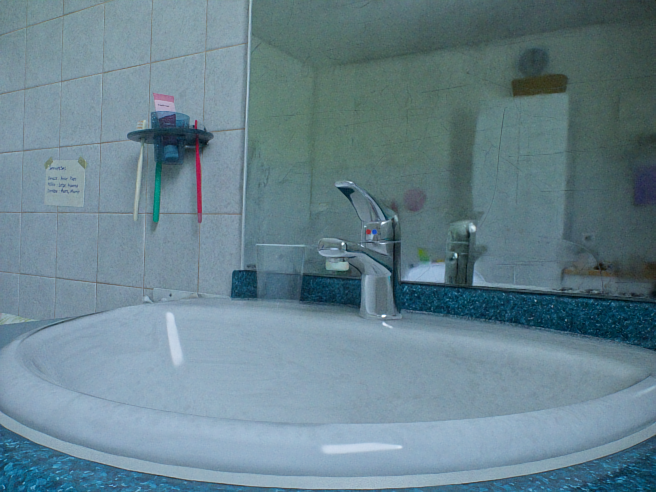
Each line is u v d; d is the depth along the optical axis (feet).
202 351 2.118
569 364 1.450
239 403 2.030
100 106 3.812
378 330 1.853
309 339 1.997
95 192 3.835
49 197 4.122
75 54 3.969
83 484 0.759
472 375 1.658
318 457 0.782
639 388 1.116
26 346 1.355
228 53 3.185
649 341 1.991
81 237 3.917
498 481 0.816
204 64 3.289
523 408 1.523
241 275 3.023
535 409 1.493
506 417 0.892
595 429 0.938
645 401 1.071
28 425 0.933
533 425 0.884
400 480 0.788
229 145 3.176
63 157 4.040
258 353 2.087
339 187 1.788
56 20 4.098
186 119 3.364
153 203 3.517
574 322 2.125
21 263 4.328
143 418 0.840
